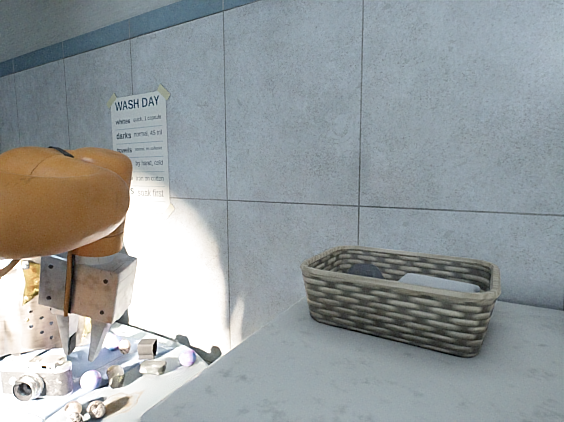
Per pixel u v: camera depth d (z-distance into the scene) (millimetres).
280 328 434
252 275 769
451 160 552
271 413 282
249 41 713
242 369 345
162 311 928
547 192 496
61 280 473
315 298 438
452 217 559
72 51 1010
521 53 494
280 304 740
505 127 513
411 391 309
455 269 484
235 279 793
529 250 513
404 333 387
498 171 522
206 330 855
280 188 711
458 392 308
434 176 566
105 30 929
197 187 823
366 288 396
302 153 679
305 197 685
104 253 462
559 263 497
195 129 808
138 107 893
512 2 494
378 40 588
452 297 346
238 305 797
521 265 520
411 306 374
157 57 845
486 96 520
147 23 850
